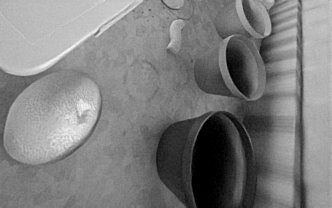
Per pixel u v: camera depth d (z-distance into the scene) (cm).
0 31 12.4
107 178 19.5
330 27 43.2
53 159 14.1
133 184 20.6
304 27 48.2
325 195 22.8
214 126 24.8
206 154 25.5
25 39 13.0
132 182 20.6
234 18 36.6
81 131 15.1
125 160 21.1
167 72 29.3
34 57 12.9
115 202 19.0
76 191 17.7
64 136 14.1
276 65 39.8
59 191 17.1
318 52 39.8
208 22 40.8
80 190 17.9
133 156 21.7
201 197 21.1
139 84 25.8
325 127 28.3
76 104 15.2
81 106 15.6
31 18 13.7
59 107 14.4
